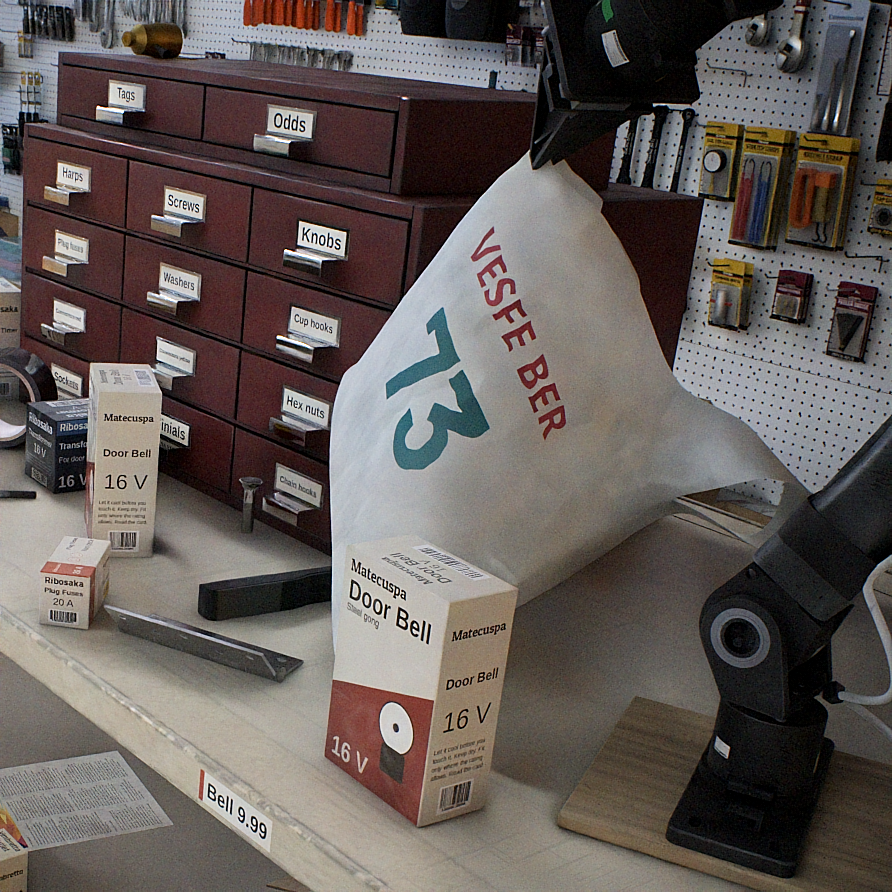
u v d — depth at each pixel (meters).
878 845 0.879
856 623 1.244
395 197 1.191
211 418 1.415
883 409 3.247
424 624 0.847
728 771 0.903
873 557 0.832
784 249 3.376
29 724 1.710
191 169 1.378
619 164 3.704
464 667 0.850
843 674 1.140
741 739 0.892
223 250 1.356
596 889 0.830
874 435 0.813
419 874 0.831
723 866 0.846
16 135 6.038
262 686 1.049
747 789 0.892
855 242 3.236
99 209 1.514
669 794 0.920
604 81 0.893
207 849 1.484
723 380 3.564
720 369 3.566
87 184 1.521
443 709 0.853
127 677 1.045
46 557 1.258
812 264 3.327
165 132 1.449
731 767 0.901
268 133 1.320
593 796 0.911
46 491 1.424
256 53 4.757
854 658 1.172
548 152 0.974
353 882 0.828
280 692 1.041
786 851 0.845
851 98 3.146
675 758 0.966
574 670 1.112
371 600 0.887
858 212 3.219
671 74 0.914
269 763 0.941
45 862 1.441
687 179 3.552
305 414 1.296
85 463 1.422
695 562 1.361
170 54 1.582
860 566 0.821
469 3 3.781
